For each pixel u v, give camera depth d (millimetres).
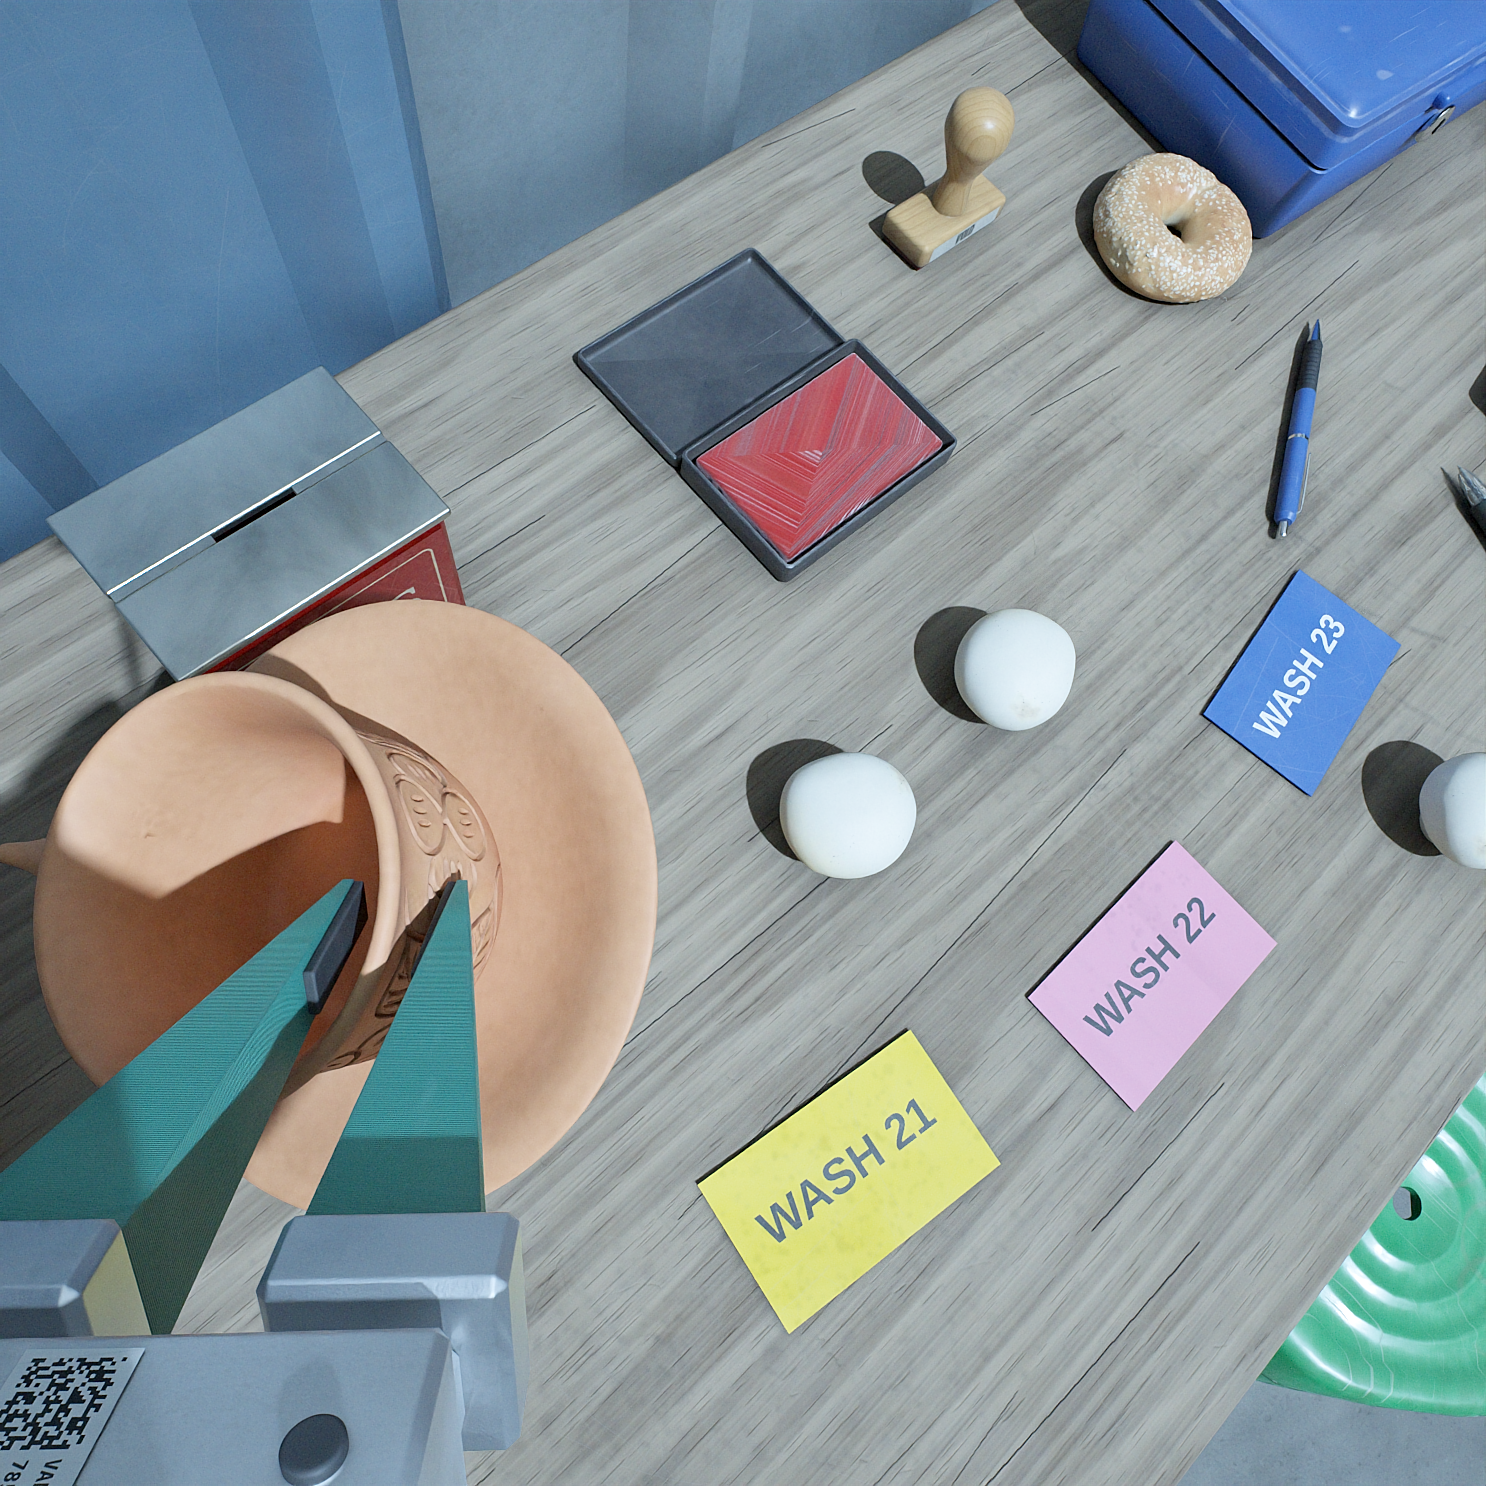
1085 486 505
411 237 450
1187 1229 405
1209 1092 423
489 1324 120
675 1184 383
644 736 433
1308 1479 1115
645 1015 399
